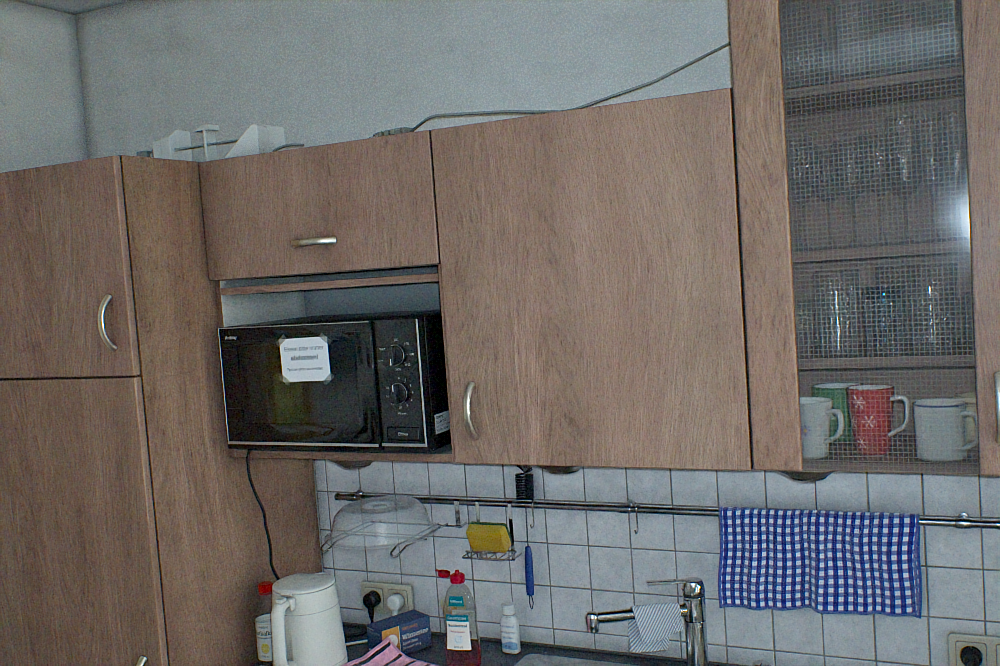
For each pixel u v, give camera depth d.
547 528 2.353
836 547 2.027
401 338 2.049
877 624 2.052
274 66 2.577
